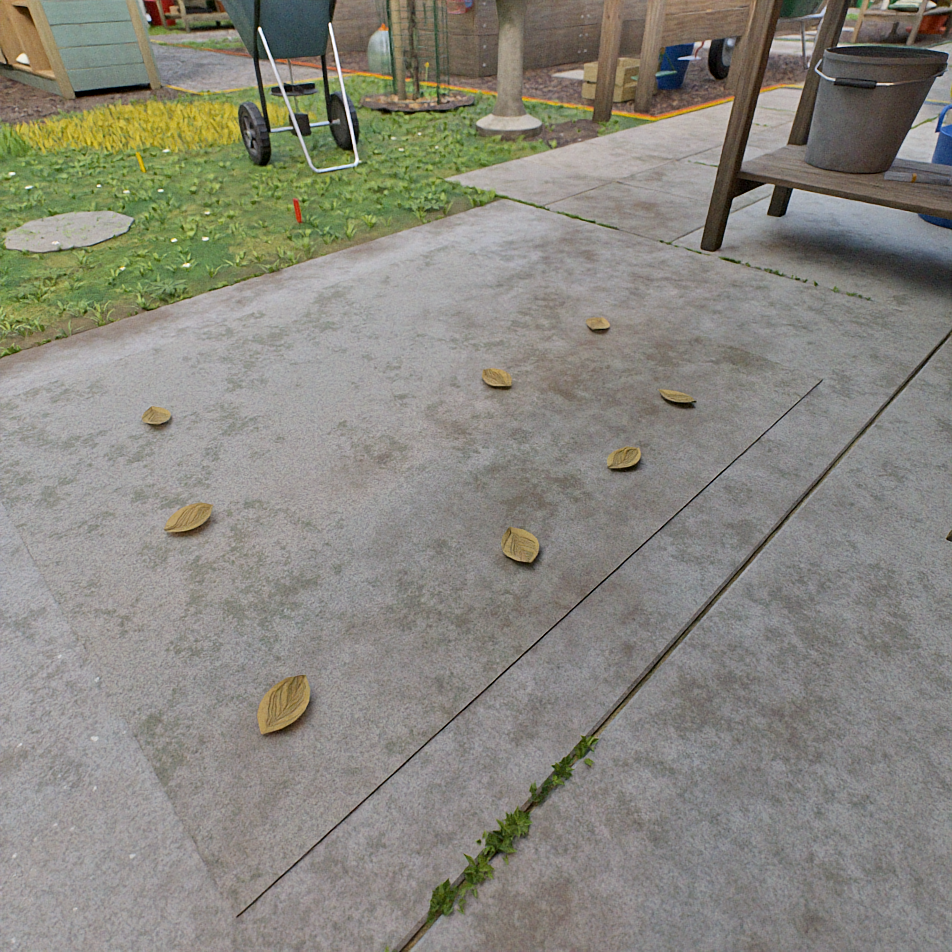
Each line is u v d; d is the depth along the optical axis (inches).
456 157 102.22
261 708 26.22
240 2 84.60
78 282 63.20
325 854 22.30
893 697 26.82
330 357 50.24
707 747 25.20
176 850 22.45
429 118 128.09
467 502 36.59
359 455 40.19
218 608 30.73
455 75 176.56
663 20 122.15
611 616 30.28
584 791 23.91
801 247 68.68
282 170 96.84
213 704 26.74
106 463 39.79
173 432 42.37
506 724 26.04
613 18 110.91
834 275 62.53
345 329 54.06
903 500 36.54
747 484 37.79
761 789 23.90
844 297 58.46
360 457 40.02
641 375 47.59
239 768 24.60
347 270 64.79
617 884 21.49
